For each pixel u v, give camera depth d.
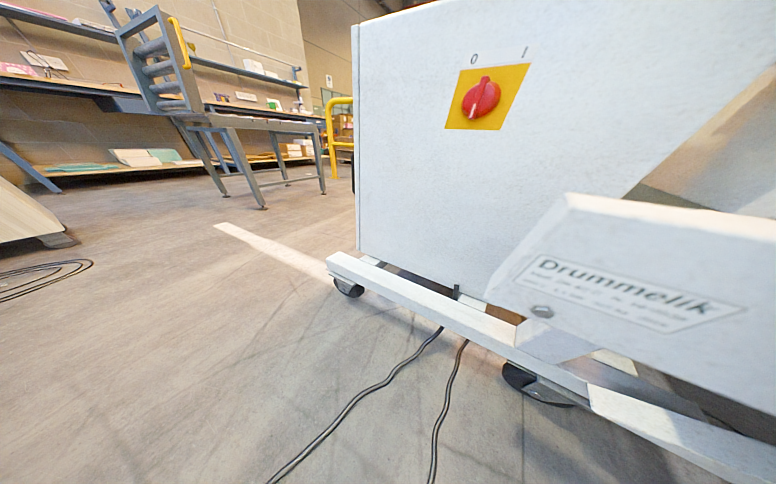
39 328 0.515
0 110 1.436
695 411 0.269
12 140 1.517
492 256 0.350
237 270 0.764
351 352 0.497
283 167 1.849
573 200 0.115
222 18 2.096
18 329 0.509
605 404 0.266
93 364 0.444
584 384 0.302
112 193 1.526
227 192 1.558
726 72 0.148
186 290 0.659
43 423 0.354
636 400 0.263
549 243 0.122
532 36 0.187
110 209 1.243
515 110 0.223
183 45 0.733
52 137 1.640
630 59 0.166
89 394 0.395
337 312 0.607
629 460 0.348
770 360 0.098
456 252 0.389
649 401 0.277
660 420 0.241
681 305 0.104
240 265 0.793
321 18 4.978
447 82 0.241
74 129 1.703
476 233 0.341
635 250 0.102
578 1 0.163
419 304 0.426
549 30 0.179
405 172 0.346
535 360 0.330
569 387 0.323
